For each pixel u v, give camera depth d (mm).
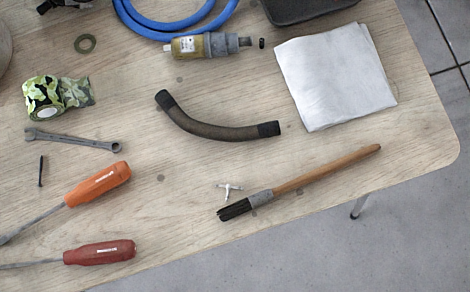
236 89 1165
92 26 1209
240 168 1125
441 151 1124
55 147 1144
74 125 1155
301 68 1151
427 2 1995
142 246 1092
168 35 1183
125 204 1112
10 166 1137
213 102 1160
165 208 1109
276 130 1121
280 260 1781
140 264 1083
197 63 1181
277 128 1120
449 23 1967
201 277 1773
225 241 1091
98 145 1139
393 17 1198
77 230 1102
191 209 1107
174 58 1171
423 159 1121
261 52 1184
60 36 1205
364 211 1812
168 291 1765
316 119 1129
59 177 1129
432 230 1791
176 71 1178
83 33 1205
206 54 1156
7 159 1140
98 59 1189
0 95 1175
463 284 1746
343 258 1777
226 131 1121
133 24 1192
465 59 1932
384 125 1140
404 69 1168
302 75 1149
